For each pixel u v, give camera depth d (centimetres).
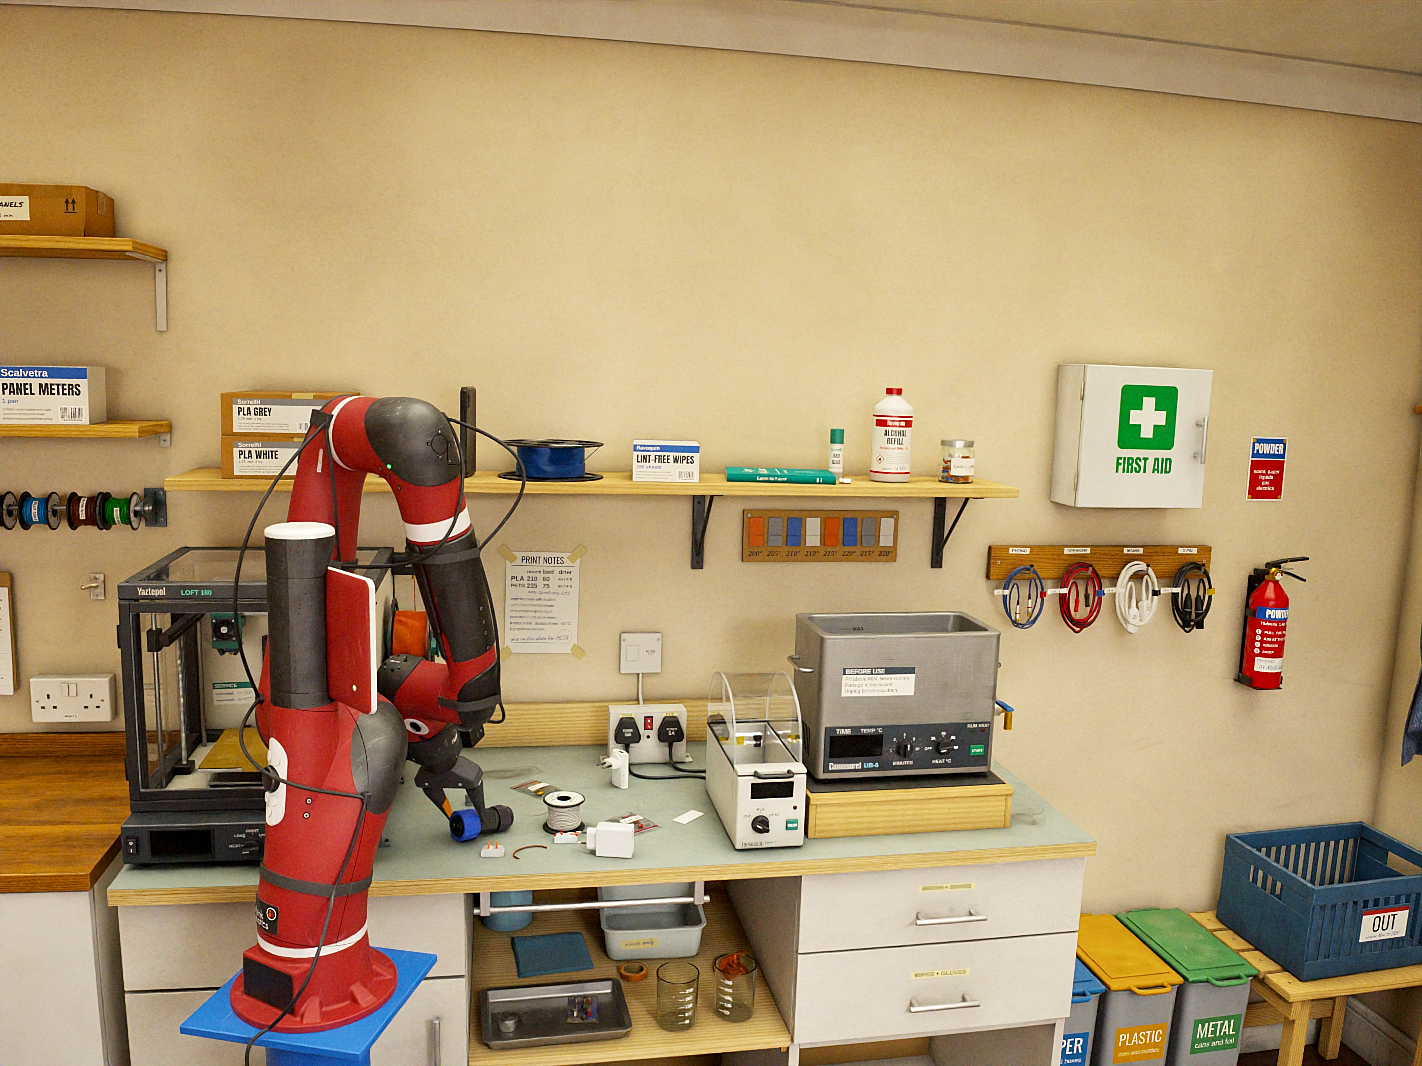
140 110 202.6
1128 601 255.6
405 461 144.5
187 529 215.1
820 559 239.2
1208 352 250.3
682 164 222.7
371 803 137.7
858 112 227.7
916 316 236.3
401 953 153.5
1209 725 264.6
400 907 172.6
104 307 206.5
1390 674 272.7
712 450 232.3
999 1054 223.2
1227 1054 238.6
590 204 220.5
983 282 237.9
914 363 237.7
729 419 232.0
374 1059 175.5
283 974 135.1
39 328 204.8
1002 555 245.9
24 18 196.5
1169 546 253.5
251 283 210.8
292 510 154.0
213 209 207.6
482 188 216.2
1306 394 256.6
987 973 194.1
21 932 166.8
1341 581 265.9
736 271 227.8
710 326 228.5
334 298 214.1
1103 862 264.6
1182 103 240.5
